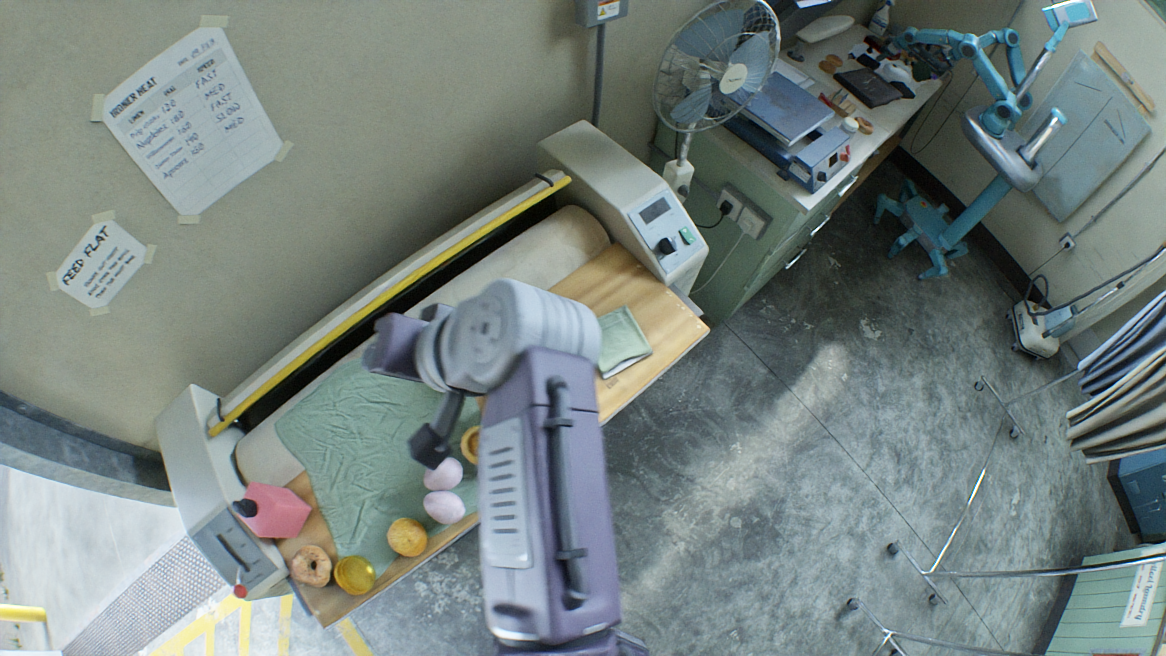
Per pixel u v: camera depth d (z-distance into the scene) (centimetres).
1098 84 88.1
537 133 109.9
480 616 139.5
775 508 157.5
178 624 119.9
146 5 28.2
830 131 116.6
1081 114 107.7
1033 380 178.5
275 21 46.1
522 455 20.4
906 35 124.8
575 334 24.7
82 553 122.4
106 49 27.4
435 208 105.7
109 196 41.7
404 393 82.7
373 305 79.8
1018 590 125.4
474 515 73.5
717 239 156.2
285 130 62.0
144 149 42.7
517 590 18.5
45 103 23.2
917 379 181.0
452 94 82.6
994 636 116.9
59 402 48.8
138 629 112.3
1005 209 189.6
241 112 52.9
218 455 69.0
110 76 30.5
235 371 91.0
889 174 245.9
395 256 108.1
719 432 171.9
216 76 45.1
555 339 23.7
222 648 119.5
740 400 177.8
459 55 75.9
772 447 168.7
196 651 115.6
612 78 111.1
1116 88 78.4
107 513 137.7
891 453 165.3
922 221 193.2
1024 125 146.2
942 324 195.0
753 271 150.0
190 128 47.4
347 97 66.4
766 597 141.7
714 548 151.4
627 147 143.8
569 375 23.3
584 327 25.4
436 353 30.0
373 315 93.2
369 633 133.1
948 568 138.4
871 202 232.2
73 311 45.0
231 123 52.9
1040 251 177.7
